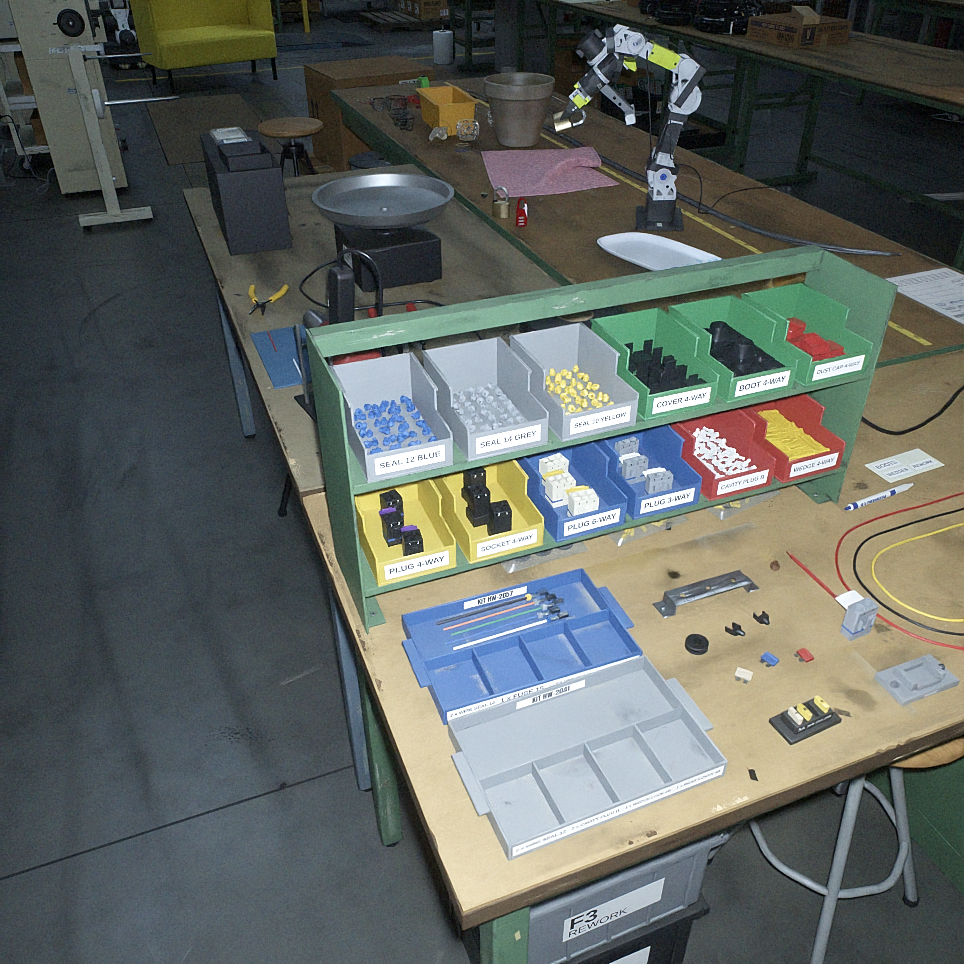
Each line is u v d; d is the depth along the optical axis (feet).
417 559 3.620
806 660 3.588
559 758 3.169
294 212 8.379
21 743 6.830
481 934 3.351
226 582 8.360
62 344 12.603
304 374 5.208
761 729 3.318
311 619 7.939
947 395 5.399
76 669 7.460
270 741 6.829
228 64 30.801
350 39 34.477
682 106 7.434
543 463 4.128
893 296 3.839
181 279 14.582
